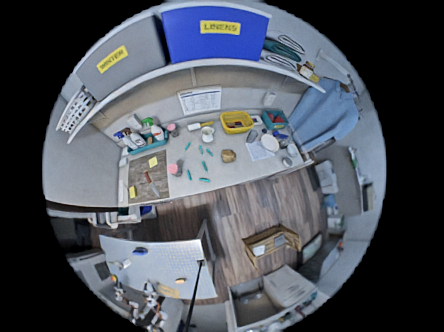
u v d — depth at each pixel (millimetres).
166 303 477
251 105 691
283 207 1384
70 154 165
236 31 100
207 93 525
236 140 714
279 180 1540
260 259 1108
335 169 1146
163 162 653
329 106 324
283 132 761
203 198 1451
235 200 1442
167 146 697
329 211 1191
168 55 193
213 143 703
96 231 1053
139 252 495
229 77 438
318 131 520
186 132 738
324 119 420
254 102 661
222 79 447
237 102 646
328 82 222
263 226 1299
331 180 1095
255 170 638
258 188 1500
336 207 1026
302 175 1568
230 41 135
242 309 523
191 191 592
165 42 139
